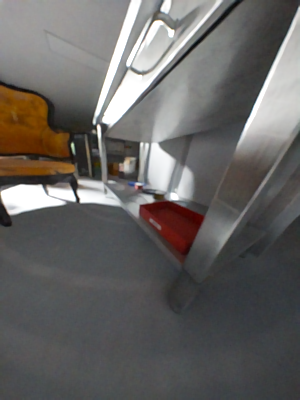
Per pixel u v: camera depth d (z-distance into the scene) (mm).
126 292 298
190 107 313
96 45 1409
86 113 3464
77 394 165
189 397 168
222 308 277
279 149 91
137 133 617
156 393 169
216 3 117
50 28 1255
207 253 163
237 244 293
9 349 199
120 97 381
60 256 396
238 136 448
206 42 149
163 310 266
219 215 140
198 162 617
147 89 254
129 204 529
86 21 1172
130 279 332
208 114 348
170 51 176
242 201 118
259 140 100
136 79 275
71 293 289
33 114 796
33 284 304
